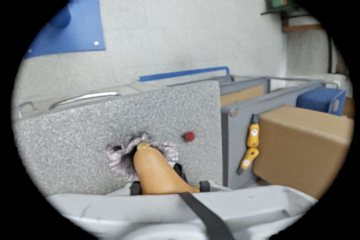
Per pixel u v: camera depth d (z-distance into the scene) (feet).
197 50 4.085
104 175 0.825
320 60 8.259
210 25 4.036
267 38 5.292
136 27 3.193
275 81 6.269
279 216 0.251
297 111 1.591
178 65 3.954
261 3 4.684
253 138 1.563
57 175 0.695
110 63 3.182
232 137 1.529
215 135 1.162
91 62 2.995
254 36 4.945
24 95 2.523
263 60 5.509
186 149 1.062
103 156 0.793
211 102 1.044
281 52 5.943
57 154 0.674
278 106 1.797
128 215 0.273
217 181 1.368
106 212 0.278
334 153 1.001
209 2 3.801
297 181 1.367
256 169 1.855
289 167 1.423
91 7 2.607
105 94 1.028
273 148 1.549
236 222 0.253
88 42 2.817
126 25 3.083
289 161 1.409
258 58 5.343
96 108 0.710
